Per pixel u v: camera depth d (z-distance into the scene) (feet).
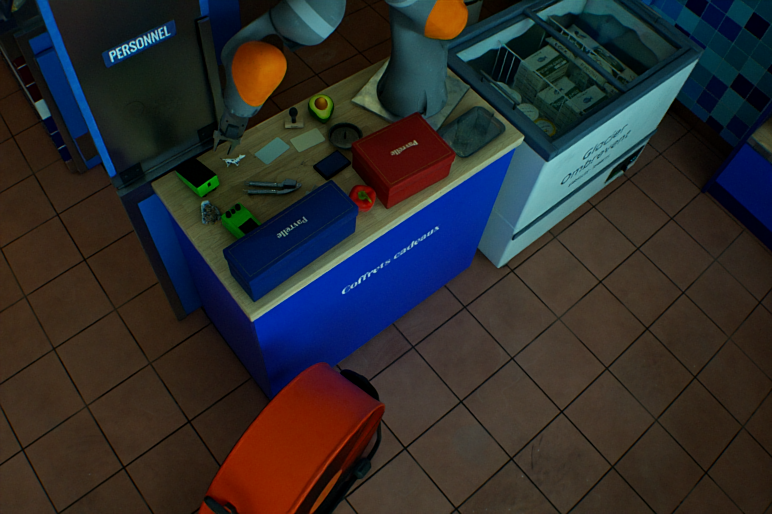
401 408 8.168
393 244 6.621
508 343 8.782
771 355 9.137
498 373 8.548
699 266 9.790
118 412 7.713
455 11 5.568
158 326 8.340
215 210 5.823
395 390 8.279
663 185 10.533
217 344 8.314
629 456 8.156
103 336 8.177
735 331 9.275
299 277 5.692
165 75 5.302
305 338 6.867
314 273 5.733
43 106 8.115
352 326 7.660
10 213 8.921
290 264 5.498
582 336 8.958
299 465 5.308
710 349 9.075
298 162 6.319
